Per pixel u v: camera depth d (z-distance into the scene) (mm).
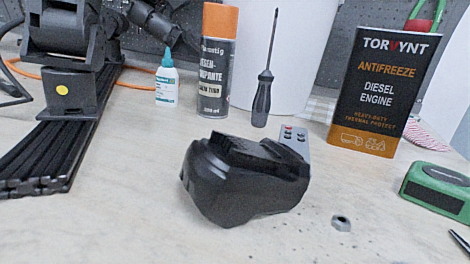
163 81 526
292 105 586
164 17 644
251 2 499
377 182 362
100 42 380
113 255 205
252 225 253
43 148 296
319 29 528
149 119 469
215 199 216
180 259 208
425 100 760
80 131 353
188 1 639
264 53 525
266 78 461
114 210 249
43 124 351
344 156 428
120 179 295
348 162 409
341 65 780
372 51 398
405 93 401
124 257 204
